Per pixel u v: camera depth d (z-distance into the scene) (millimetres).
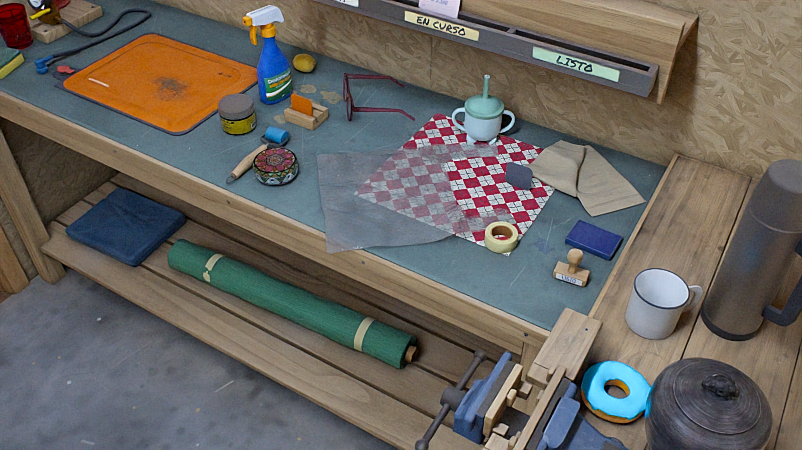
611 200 1432
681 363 935
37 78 1776
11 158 2118
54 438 2007
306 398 2105
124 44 1891
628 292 1209
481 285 1274
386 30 1703
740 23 1273
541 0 1287
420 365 1991
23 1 2061
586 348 998
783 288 1215
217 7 1963
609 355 1114
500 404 909
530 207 1423
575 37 1295
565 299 1250
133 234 2310
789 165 975
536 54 1309
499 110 1524
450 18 1366
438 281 1281
